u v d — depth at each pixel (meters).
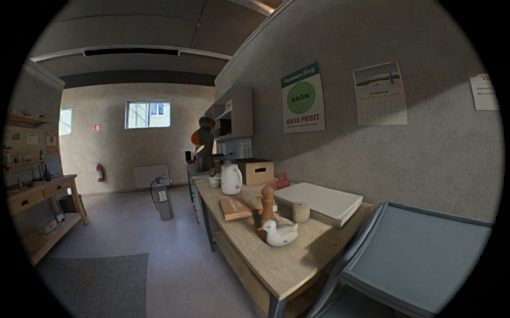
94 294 0.317
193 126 3.452
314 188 0.731
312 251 0.312
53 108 0.830
